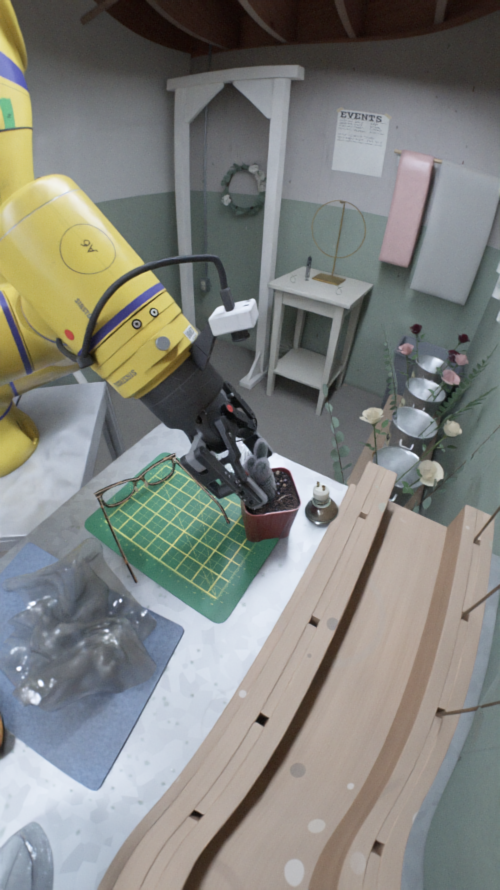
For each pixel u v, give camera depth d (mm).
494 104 877
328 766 250
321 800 224
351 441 1921
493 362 1032
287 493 415
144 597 375
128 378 270
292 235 1914
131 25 1042
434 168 1304
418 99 1064
